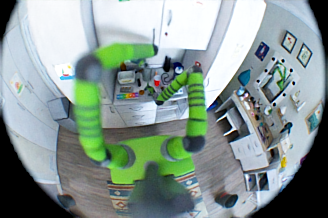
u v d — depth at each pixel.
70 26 0.302
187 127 0.417
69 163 0.637
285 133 0.395
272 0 0.409
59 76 0.465
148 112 1.129
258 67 1.123
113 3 0.406
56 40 0.303
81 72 0.181
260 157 0.575
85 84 0.193
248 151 0.814
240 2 0.377
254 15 0.446
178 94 1.022
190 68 0.554
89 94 0.206
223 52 0.693
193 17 0.581
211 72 0.847
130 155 0.404
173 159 0.419
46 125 0.682
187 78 0.587
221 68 0.842
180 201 0.112
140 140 0.525
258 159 0.592
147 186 0.082
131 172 0.359
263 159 0.497
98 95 0.235
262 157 0.537
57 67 0.414
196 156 1.201
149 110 1.095
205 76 0.887
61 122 0.791
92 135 0.218
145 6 0.474
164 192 0.065
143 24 0.557
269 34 0.765
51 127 0.801
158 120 1.568
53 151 0.567
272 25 0.646
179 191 0.157
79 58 0.186
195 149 0.338
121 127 1.379
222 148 1.268
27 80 0.402
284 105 0.568
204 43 0.764
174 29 0.628
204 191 0.672
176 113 1.701
